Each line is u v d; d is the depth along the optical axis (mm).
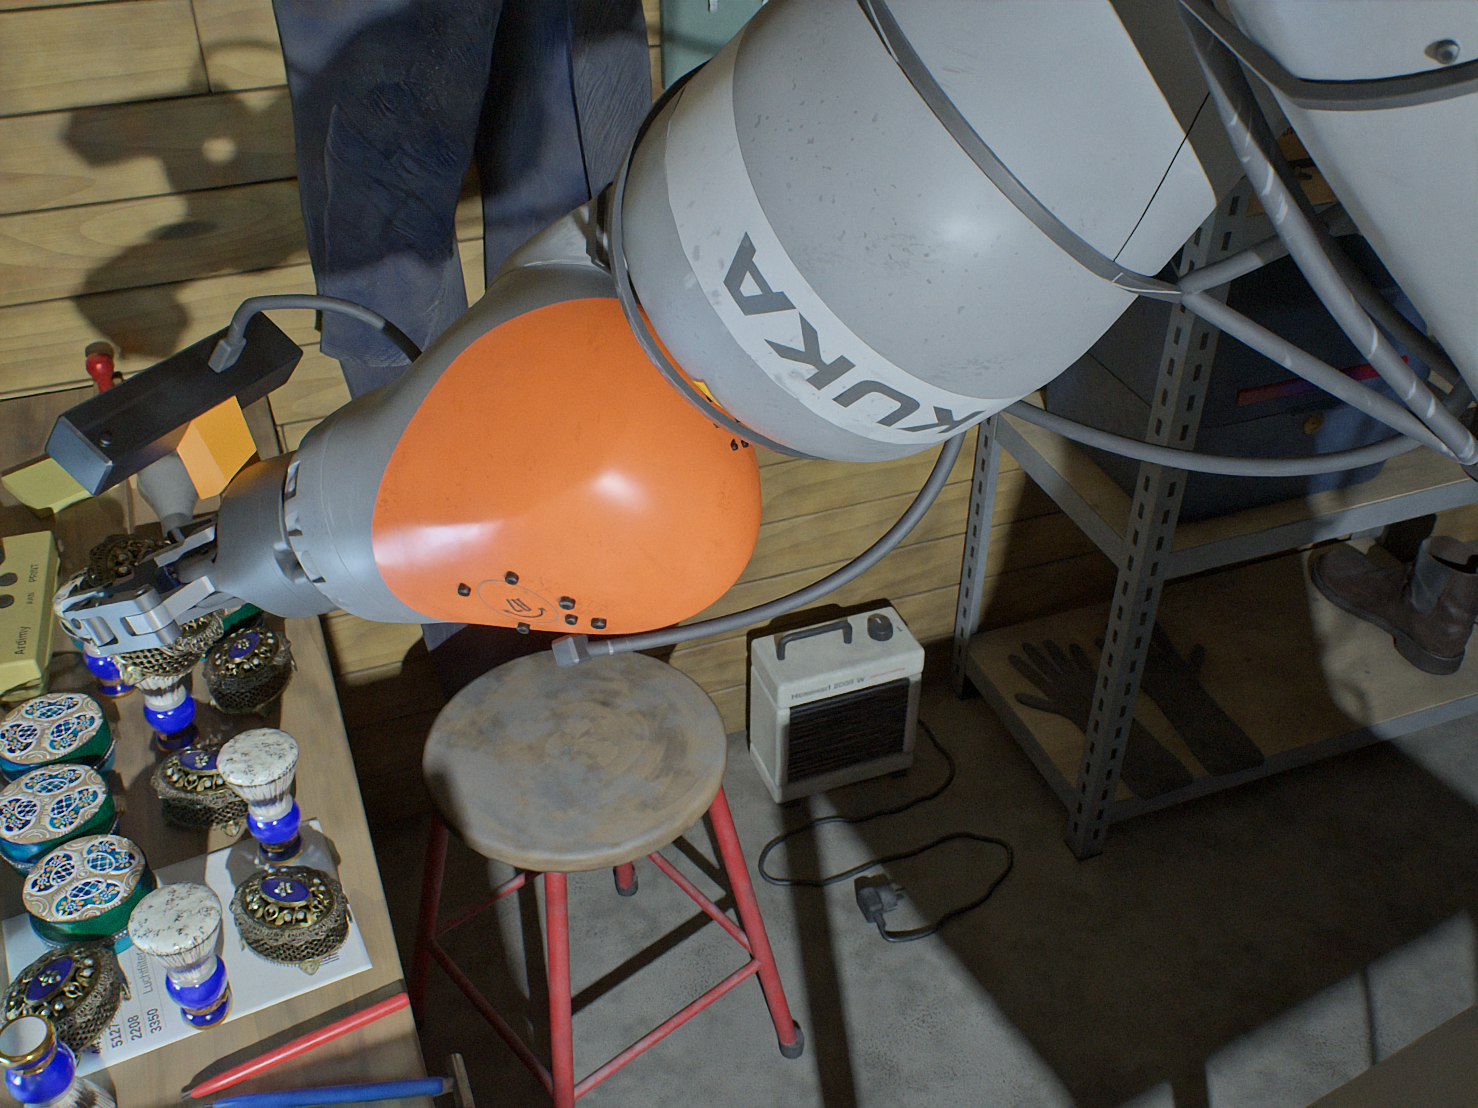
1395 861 2039
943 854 2038
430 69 1338
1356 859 2041
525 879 1770
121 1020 920
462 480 524
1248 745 2068
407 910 1947
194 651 730
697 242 402
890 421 417
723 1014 1823
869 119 361
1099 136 362
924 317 376
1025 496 2164
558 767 1466
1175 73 363
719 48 1579
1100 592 2349
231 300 1558
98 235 1470
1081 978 1874
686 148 406
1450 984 1874
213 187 1495
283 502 626
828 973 1875
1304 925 1947
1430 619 2168
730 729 2215
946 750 2202
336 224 1408
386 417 566
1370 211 277
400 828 2063
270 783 963
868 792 2131
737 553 540
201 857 1027
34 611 1177
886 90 359
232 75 1431
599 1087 1740
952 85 355
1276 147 331
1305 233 344
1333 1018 1831
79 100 1394
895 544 574
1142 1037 1805
